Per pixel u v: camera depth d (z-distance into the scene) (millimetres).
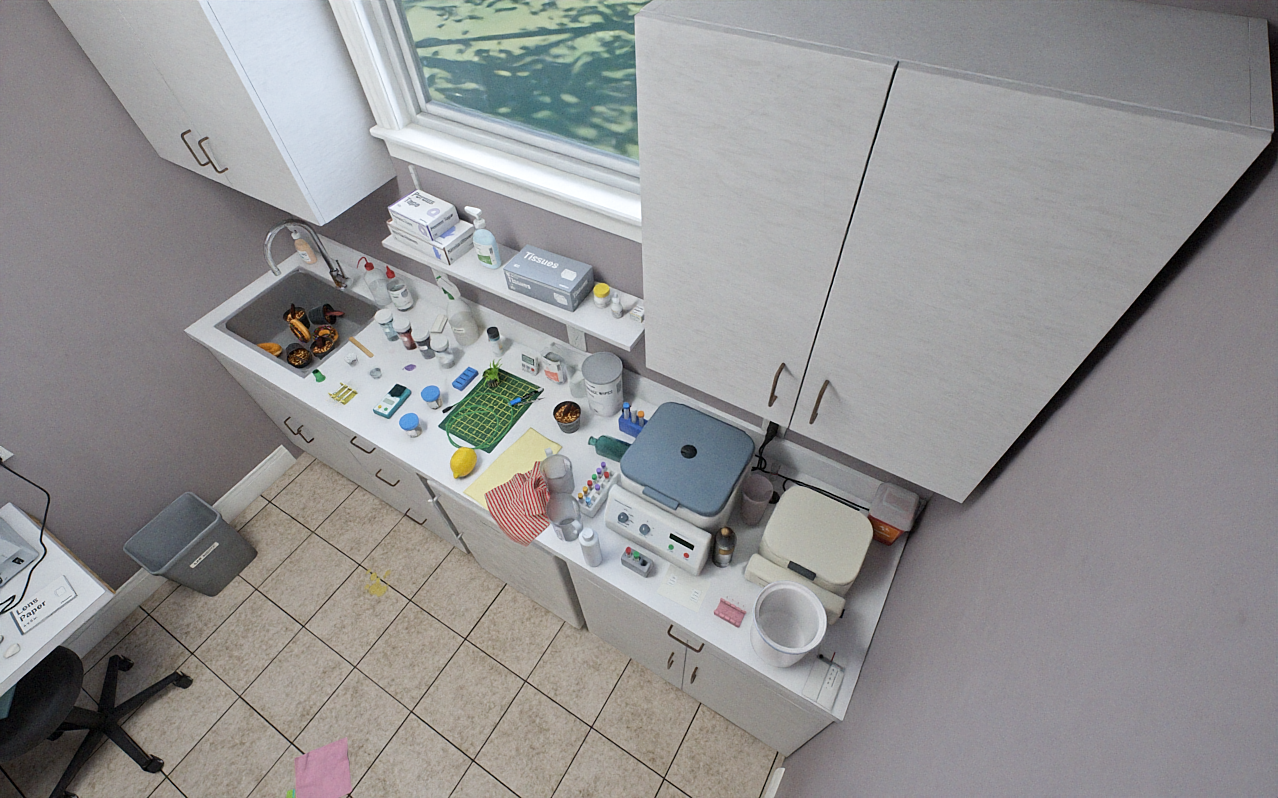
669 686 2267
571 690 2272
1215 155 561
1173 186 594
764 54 713
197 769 2157
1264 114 558
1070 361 781
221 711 2273
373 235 2197
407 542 2674
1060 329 758
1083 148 611
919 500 1598
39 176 1742
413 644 2399
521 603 2485
